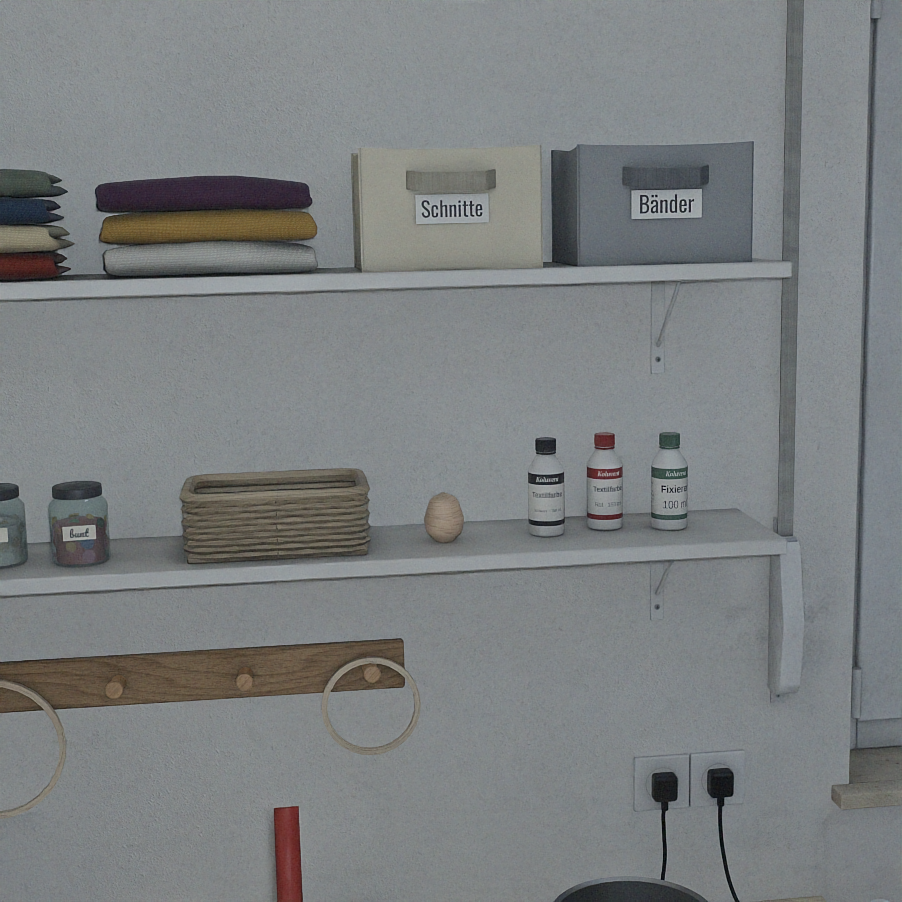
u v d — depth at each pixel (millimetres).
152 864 1988
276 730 1979
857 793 2068
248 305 1876
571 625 2009
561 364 1943
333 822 2012
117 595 1918
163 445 1892
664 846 2056
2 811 1918
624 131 1901
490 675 2006
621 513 1892
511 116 1879
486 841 2047
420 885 2045
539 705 2023
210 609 1938
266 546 1758
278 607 1950
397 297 1899
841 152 1944
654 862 2087
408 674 1960
